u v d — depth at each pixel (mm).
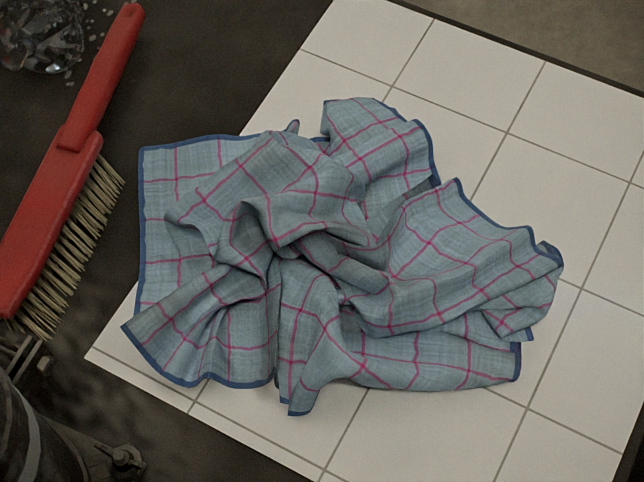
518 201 754
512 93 805
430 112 798
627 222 741
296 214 683
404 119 781
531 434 662
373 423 670
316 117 799
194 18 859
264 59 834
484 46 831
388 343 684
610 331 698
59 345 708
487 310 695
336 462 657
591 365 685
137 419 678
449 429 666
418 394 679
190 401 682
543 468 651
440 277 673
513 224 744
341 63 827
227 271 698
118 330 711
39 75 833
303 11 859
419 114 798
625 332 697
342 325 696
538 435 662
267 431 669
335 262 693
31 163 788
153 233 748
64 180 706
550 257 706
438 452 658
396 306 657
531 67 818
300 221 672
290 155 705
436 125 792
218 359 680
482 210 751
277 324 672
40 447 534
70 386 692
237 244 693
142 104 814
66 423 679
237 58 835
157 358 691
